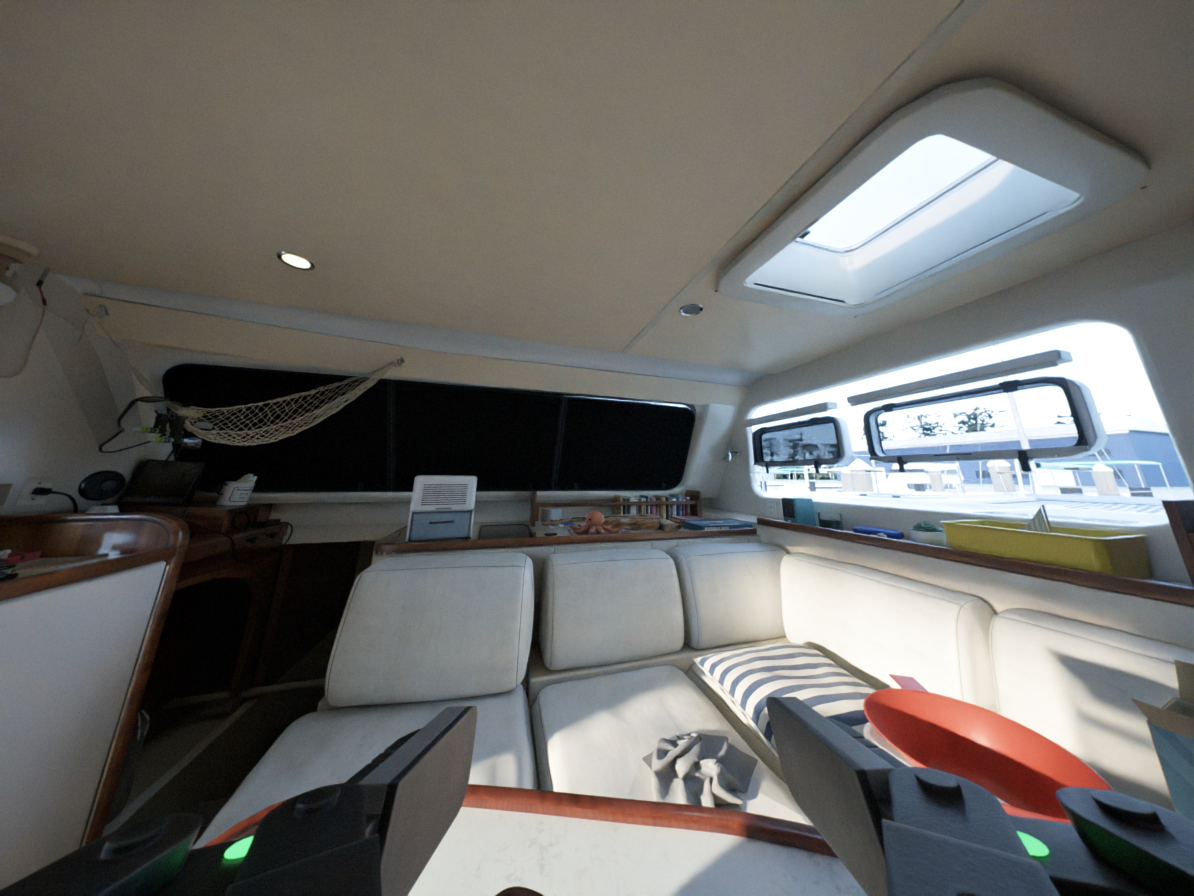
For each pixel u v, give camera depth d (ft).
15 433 3.300
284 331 4.424
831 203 2.211
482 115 1.834
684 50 1.532
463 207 2.470
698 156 2.030
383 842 0.164
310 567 5.943
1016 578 2.565
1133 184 2.052
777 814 1.915
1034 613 2.321
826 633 3.376
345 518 5.555
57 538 2.822
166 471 4.489
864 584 3.190
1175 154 1.935
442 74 1.651
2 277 2.928
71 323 3.678
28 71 1.690
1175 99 1.666
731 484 6.920
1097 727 1.862
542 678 3.215
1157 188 2.153
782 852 1.095
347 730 2.496
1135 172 1.972
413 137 1.966
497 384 5.541
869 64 1.564
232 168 2.204
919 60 1.536
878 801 0.168
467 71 1.636
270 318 4.340
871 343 4.454
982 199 2.684
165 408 4.650
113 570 2.509
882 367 4.297
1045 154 1.867
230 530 4.515
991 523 3.203
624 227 2.621
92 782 2.512
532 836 1.138
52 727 2.249
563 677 3.259
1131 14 1.376
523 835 1.141
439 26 1.475
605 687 3.043
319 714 2.682
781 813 1.920
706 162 2.067
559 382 5.733
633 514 5.774
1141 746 1.735
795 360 5.329
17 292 3.071
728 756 2.293
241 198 2.447
